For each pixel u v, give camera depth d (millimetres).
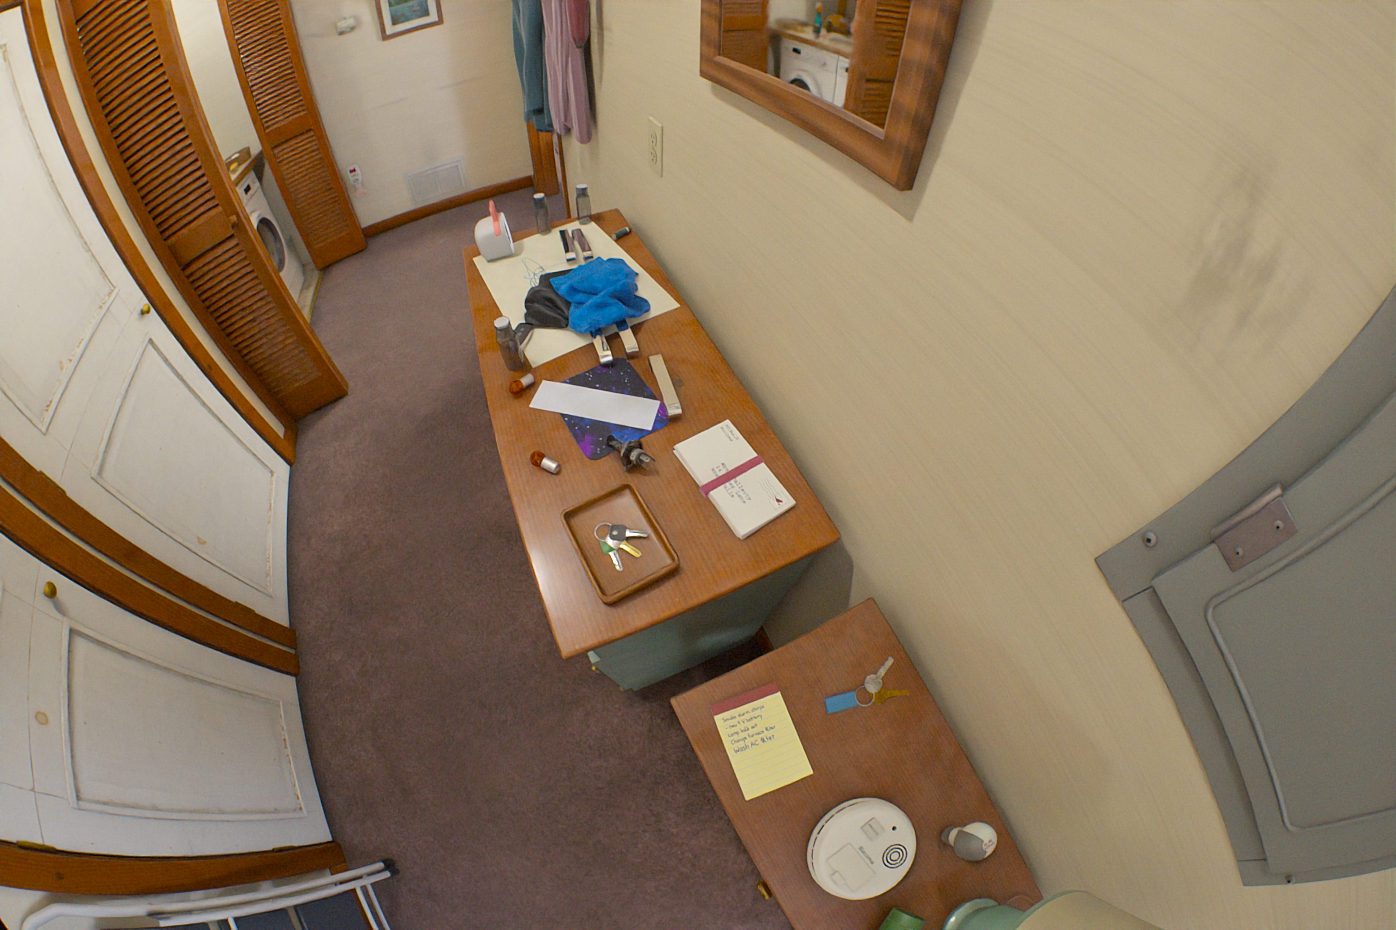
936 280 367
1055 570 331
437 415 1685
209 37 893
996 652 424
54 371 342
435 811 921
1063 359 278
